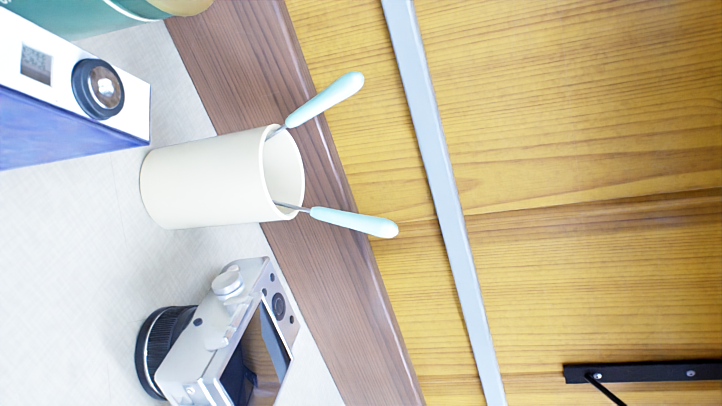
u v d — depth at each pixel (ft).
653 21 1.202
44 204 0.958
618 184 1.437
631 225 1.508
